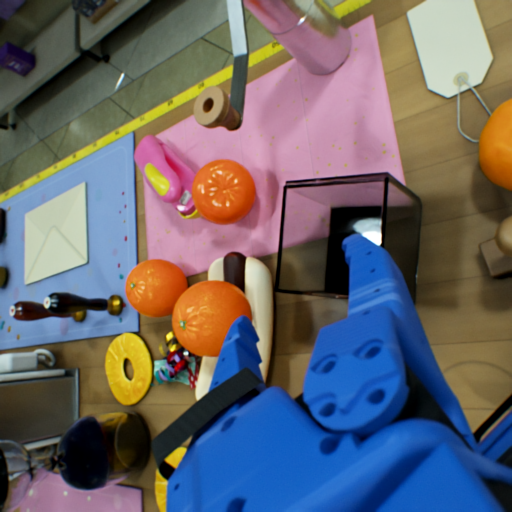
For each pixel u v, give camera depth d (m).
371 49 0.364
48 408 0.525
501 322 0.287
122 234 0.532
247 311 0.333
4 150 2.834
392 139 0.345
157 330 0.482
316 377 0.087
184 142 0.489
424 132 0.330
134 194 0.528
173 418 0.453
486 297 0.294
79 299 0.474
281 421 0.084
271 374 0.388
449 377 0.302
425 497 0.058
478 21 0.314
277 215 0.402
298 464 0.075
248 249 0.418
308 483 0.071
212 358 0.378
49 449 0.582
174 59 1.909
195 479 0.095
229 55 1.713
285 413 0.085
